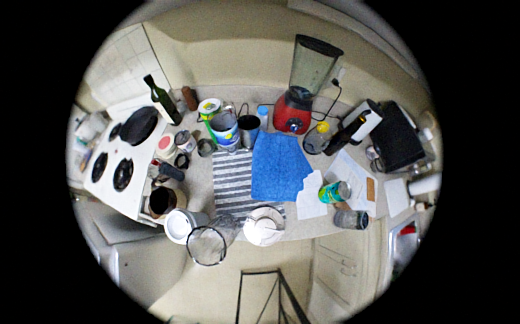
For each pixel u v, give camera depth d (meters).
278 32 0.255
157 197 0.271
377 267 0.238
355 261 0.394
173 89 0.460
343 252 0.528
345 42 0.226
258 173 0.358
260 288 0.745
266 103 0.554
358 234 0.461
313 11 0.129
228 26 0.239
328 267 0.603
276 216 0.321
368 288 0.210
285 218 0.328
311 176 0.397
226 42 0.293
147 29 0.171
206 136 0.452
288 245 0.984
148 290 0.264
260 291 0.726
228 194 0.354
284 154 0.395
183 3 0.126
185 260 0.797
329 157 0.438
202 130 0.465
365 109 0.342
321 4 0.105
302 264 0.874
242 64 0.381
